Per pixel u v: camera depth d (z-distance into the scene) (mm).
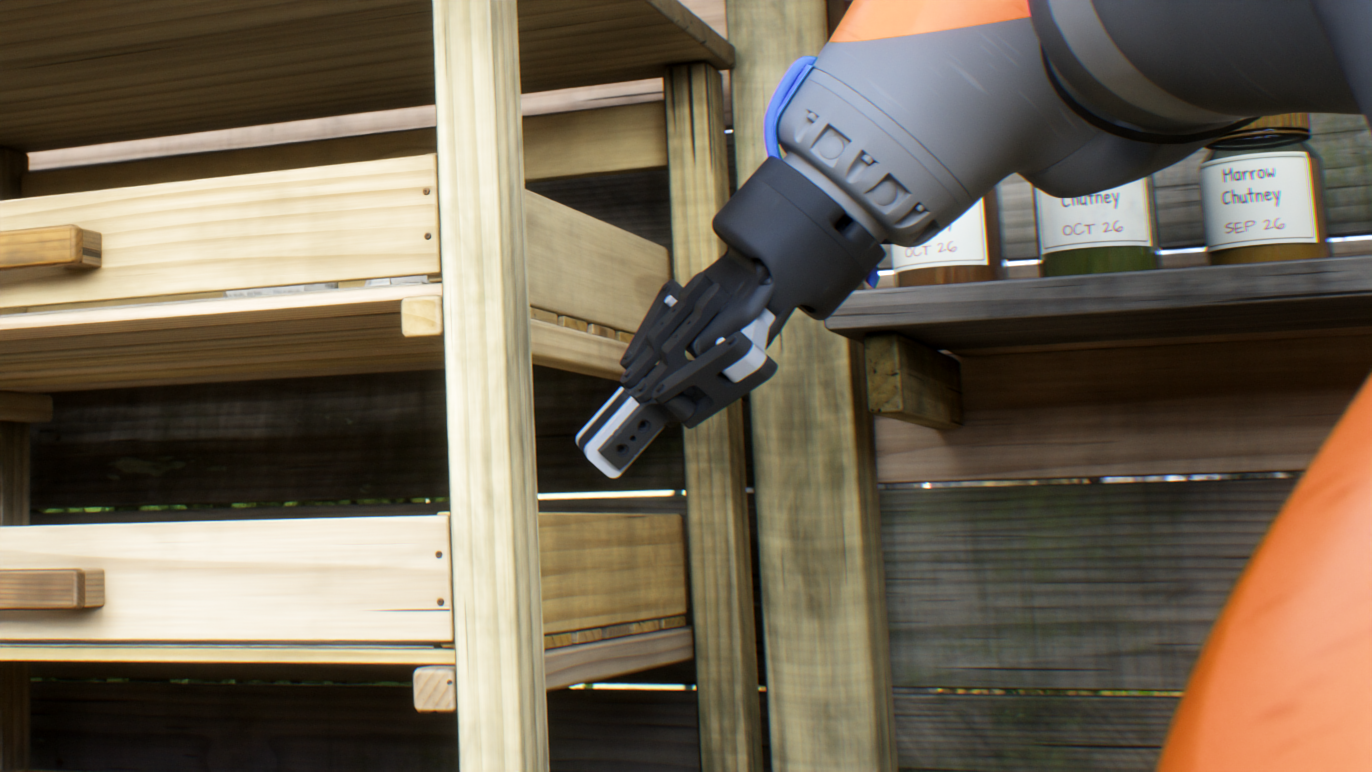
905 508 1519
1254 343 1430
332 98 1613
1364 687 328
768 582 1482
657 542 1418
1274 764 331
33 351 1384
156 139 1850
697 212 1491
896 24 995
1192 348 1448
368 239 1123
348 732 1691
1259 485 1417
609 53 1481
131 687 1786
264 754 1721
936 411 1397
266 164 1682
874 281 1040
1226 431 1431
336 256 1130
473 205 1081
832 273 1010
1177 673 1424
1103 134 988
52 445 1855
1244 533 1417
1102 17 808
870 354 1295
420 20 1375
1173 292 1204
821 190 1007
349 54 1468
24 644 1198
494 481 1055
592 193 1660
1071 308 1227
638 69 1534
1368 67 542
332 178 1138
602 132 1557
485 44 1090
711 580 1450
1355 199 1415
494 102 1086
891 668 1508
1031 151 1001
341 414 1732
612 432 1041
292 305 1147
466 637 1050
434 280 1111
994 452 1497
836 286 1015
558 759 1609
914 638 1504
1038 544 1475
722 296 1026
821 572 1466
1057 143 996
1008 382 1499
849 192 1004
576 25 1397
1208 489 1431
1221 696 355
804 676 1461
